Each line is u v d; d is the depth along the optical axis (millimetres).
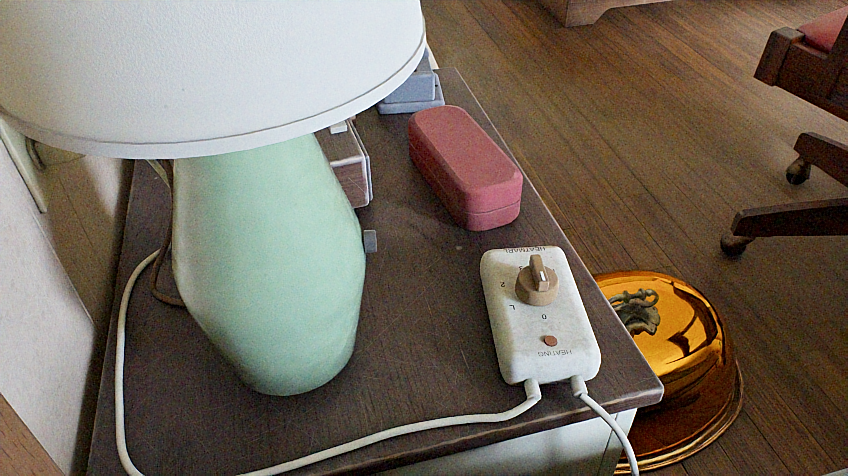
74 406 470
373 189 669
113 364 500
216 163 346
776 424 1123
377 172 692
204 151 257
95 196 605
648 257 1453
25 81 251
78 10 225
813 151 1583
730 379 1103
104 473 430
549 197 1628
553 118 1922
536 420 458
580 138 1836
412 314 535
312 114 267
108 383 486
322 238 389
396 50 293
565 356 457
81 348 503
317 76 261
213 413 465
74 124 254
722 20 2457
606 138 1835
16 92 259
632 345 507
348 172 601
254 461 435
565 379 466
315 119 268
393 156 715
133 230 623
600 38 2349
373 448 442
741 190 1639
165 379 488
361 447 442
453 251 594
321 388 480
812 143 1583
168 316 537
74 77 241
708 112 1936
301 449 442
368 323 528
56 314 468
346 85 273
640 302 1124
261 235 366
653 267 1428
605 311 535
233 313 388
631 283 1170
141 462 436
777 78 1217
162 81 239
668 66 2171
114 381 487
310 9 247
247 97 251
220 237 366
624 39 2339
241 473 429
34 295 437
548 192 1644
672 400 1031
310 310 399
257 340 404
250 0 233
